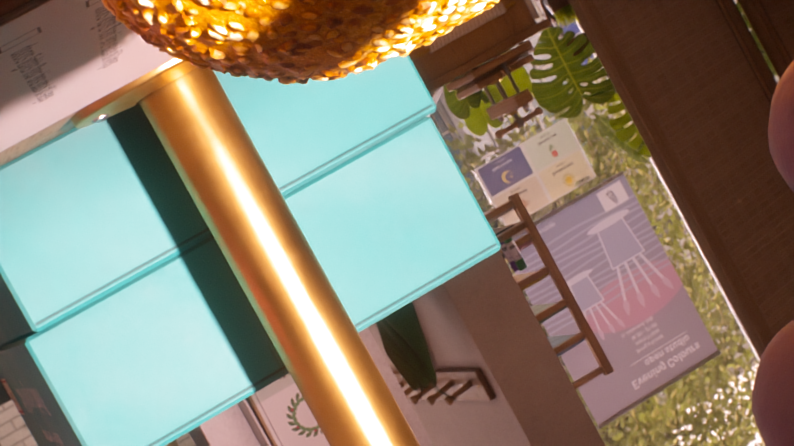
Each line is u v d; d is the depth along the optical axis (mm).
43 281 594
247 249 561
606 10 3791
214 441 2285
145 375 603
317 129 623
